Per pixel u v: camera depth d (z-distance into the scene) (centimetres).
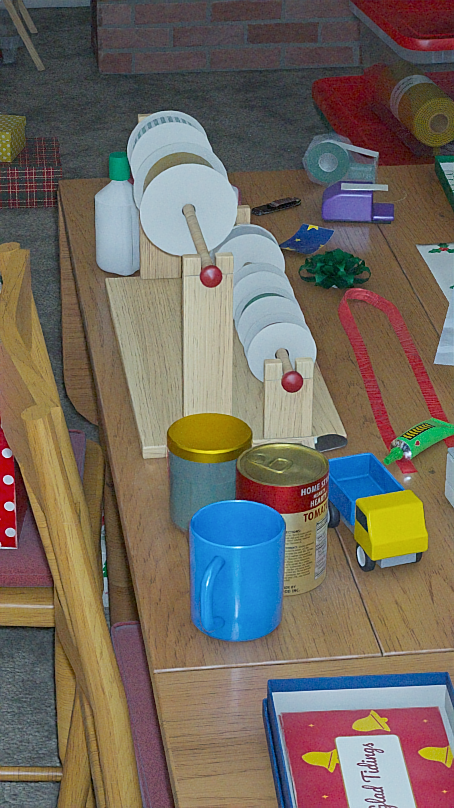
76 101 539.6
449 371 222.4
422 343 228.8
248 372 218.6
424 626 177.5
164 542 189.8
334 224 260.1
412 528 183.5
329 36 564.0
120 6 552.2
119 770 192.6
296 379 200.1
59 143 481.1
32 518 249.5
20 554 241.9
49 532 180.7
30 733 291.0
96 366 222.9
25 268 203.3
